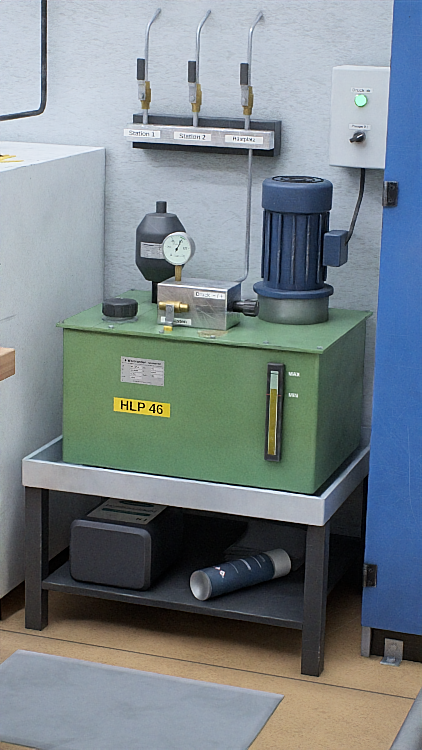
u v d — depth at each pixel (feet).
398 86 10.490
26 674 11.053
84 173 12.456
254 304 11.404
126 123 12.709
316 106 12.179
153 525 11.605
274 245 11.623
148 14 12.456
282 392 11.039
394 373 10.919
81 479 11.360
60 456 12.059
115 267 13.008
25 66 12.886
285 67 12.192
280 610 11.306
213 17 12.292
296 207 11.456
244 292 12.691
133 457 11.556
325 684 11.048
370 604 11.342
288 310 11.635
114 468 11.632
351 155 11.831
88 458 11.677
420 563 11.153
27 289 11.689
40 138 12.979
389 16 11.854
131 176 12.792
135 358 11.380
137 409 11.461
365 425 12.600
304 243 11.559
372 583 11.285
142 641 11.680
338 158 11.868
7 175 11.189
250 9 12.184
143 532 11.459
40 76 12.863
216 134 12.153
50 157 12.002
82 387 11.569
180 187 12.677
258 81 12.285
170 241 11.519
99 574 11.629
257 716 10.517
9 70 12.939
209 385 11.241
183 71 12.463
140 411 11.457
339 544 12.664
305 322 11.667
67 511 12.825
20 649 11.484
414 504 11.074
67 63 12.763
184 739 10.172
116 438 11.568
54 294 12.152
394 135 10.568
